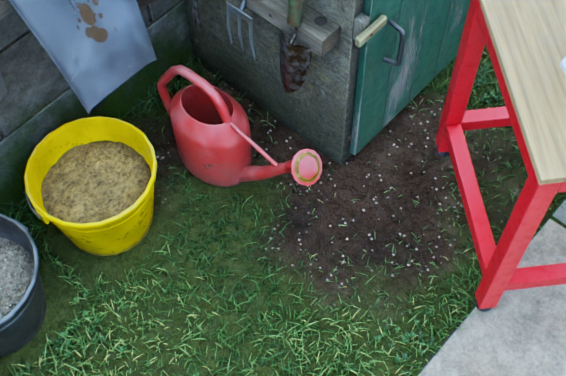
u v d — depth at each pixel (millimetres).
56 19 1535
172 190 2021
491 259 1679
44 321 1848
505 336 1805
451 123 1928
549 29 1520
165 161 2066
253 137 2098
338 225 1959
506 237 1566
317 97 1895
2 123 1799
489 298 1768
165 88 1987
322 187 2014
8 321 1625
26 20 1477
